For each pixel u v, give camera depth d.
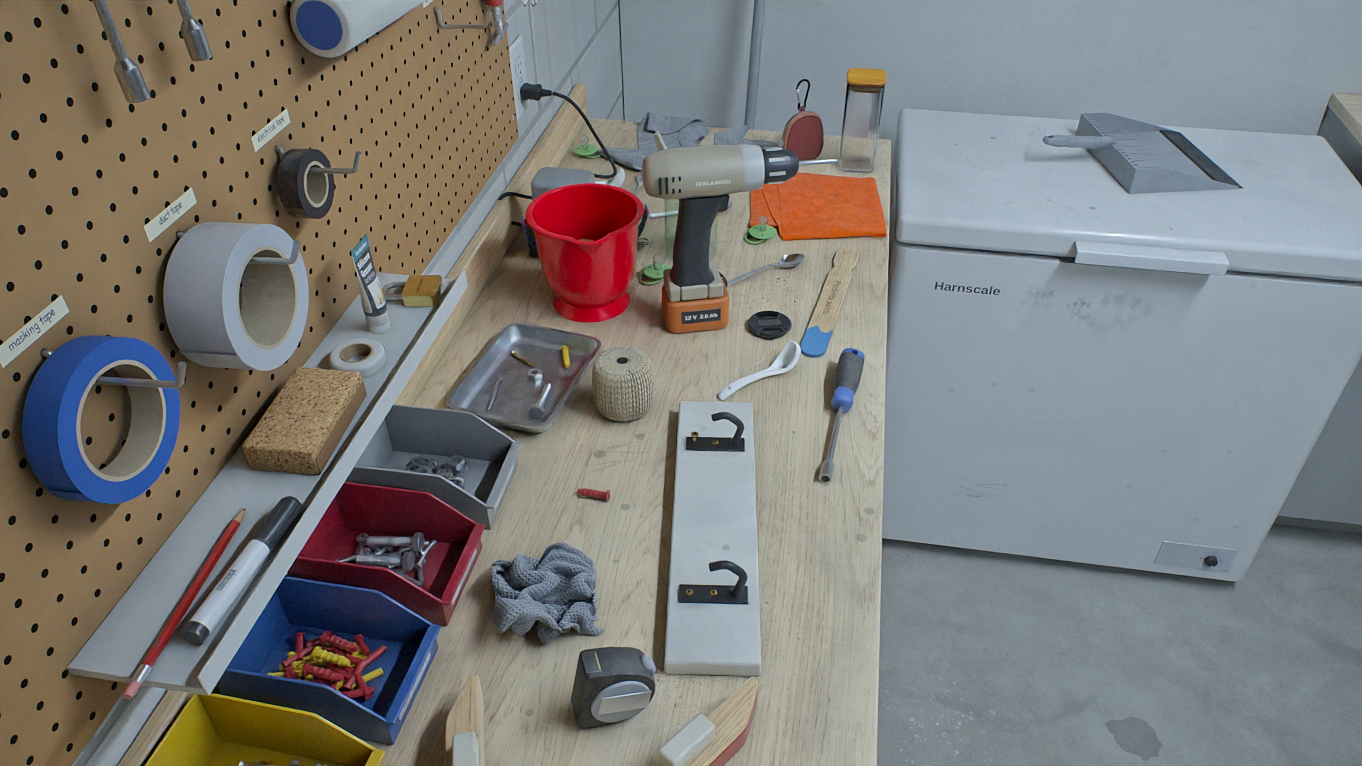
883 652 2.015
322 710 0.850
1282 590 2.141
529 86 1.544
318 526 1.000
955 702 1.924
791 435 1.186
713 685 0.913
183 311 0.729
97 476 0.644
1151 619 2.080
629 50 2.207
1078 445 1.951
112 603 0.724
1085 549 2.120
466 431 1.121
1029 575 2.174
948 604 2.111
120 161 0.685
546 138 1.674
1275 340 1.736
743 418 1.181
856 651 0.943
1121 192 1.775
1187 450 1.914
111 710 0.768
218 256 0.728
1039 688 1.949
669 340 1.338
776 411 1.221
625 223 1.385
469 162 1.324
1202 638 2.042
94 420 0.687
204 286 0.723
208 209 0.786
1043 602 2.115
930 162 1.870
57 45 0.621
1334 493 2.112
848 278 1.448
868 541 1.053
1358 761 1.826
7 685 0.635
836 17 2.087
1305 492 2.123
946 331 1.839
